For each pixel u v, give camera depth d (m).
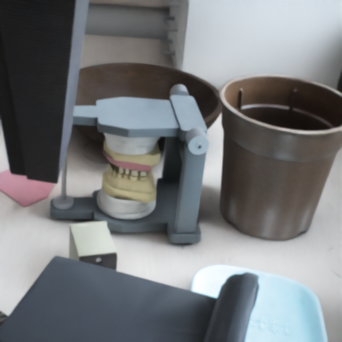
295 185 0.694
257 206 0.717
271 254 0.717
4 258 0.664
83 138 0.920
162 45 1.202
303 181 0.693
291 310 0.623
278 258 0.712
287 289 0.646
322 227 0.777
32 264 0.660
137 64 1.014
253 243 0.733
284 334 0.593
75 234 0.631
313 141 0.656
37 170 0.065
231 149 0.710
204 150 0.644
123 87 1.005
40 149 0.062
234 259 0.702
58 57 0.050
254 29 1.047
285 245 0.736
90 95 0.967
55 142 0.060
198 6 1.020
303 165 0.678
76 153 0.879
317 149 0.665
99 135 0.830
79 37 0.054
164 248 0.707
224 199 0.758
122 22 1.371
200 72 1.080
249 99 0.782
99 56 1.228
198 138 0.635
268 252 0.720
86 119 0.665
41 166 0.064
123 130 0.650
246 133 0.673
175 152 0.777
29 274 0.645
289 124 0.797
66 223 0.730
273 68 1.086
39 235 0.705
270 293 0.640
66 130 0.063
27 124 0.058
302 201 0.712
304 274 0.691
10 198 0.764
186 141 0.655
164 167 0.787
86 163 0.857
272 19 1.041
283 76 0.779
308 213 0.735
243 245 0.727
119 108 0.690
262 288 0.644
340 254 0.731
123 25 1.375
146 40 1.343
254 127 0.661
